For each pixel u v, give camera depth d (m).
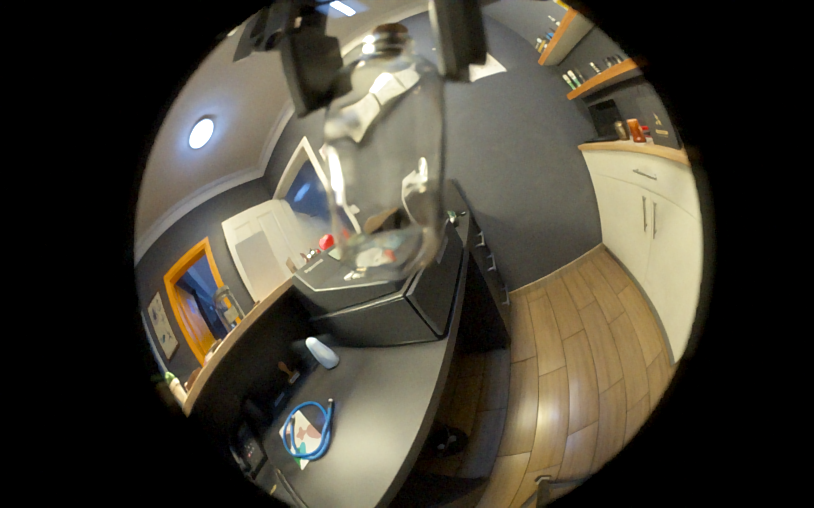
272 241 1.330
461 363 0.939
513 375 0.631
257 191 1.363
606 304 0.459
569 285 0.838
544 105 0.522
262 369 0.263
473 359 0.914
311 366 0.342
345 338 0.366
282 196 1.570
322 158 1.125
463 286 0.398
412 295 0.233
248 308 0.949
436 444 0.411
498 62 0.455
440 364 0.212
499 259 1.079
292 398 0.222
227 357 0.153
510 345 0.833
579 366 0.361
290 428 0.101
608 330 0.340
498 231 1.006
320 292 0.327
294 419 0.138
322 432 0.108
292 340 0.438
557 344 0.590
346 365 0.311
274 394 0.236
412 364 0.239
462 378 0.818
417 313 0.244
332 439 0.103
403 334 0.277
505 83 0.546
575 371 0.359
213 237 0.701
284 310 0.468
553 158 0.681
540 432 0.200
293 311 0.500
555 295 0.883
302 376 0.322
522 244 0.985
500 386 0.617
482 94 0.647
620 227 0.401
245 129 0.610
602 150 0.317
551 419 0.228
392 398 0.183
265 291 0.383
